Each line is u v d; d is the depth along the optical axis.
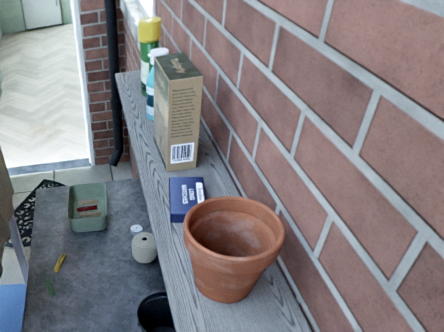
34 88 4.547
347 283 0.424
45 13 6.212
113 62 2.515
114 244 1.257
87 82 2.718
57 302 1.119
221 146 0.815
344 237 0.422
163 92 0.735
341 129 0.408
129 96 1.094
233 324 0.527
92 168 3.138
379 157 0.355
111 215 1.363
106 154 3.093
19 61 5.347
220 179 0.762
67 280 1.175
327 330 0.474
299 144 0.499
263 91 0.587
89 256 1.234
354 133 0.387
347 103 0.392
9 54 5.649
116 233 1.293
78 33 2.507
